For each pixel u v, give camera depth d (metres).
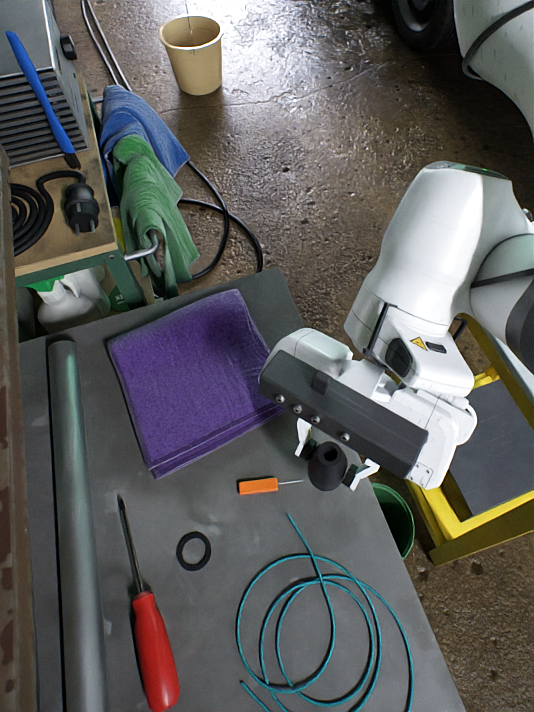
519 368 0.650
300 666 0.475
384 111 2.291
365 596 0.507
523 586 1.241
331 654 0.480
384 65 2.492
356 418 0.342
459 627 1.196
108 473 0.576
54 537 0.539
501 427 1.211
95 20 2.702
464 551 1.020
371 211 1.946
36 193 0.676
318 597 0.507
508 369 0.670
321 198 1.983
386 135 2.197
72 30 2.681
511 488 1.132
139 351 0.639
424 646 0.484
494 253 0.424
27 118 0.656
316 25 2.701
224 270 1.789
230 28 2.688
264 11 2.785
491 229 0.403
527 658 1.160
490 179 0.388
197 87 2.295
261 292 0.716
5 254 0.345
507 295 0.382
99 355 0.661
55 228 0.653
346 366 0.476
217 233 1.885
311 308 1.699
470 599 1.225
